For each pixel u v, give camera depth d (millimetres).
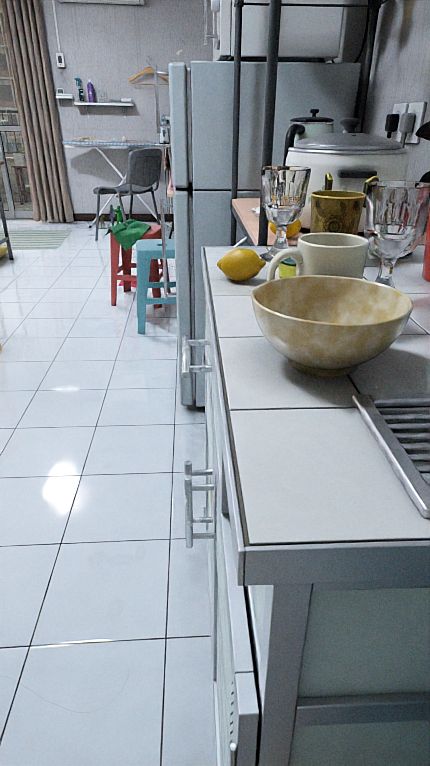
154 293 3071
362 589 317
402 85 1271
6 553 1344
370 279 772
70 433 1858
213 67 1440
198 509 1499
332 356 431
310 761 422
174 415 1978
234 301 672
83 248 4540
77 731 961
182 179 1573
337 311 537
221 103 1483
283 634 331
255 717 378
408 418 415
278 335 440
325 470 346
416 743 418
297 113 1507
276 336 444
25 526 1433
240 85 1465
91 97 5115
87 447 1779
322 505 314
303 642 336
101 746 938
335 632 346
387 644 355
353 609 336
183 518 1465
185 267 1704
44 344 2592
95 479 1621
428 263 748
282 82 1468
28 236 4942
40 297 3276
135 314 3011
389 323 416
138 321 2712
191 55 5081
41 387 2175
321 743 411
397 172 1004
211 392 763
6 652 1099
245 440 378
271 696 363
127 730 962
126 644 1115
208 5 4904
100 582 1261
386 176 991
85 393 2131
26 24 4723
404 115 1183
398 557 289
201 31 4995
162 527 1432
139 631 1143
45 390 2151
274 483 333
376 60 1441
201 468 1677
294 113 1507
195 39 5022
